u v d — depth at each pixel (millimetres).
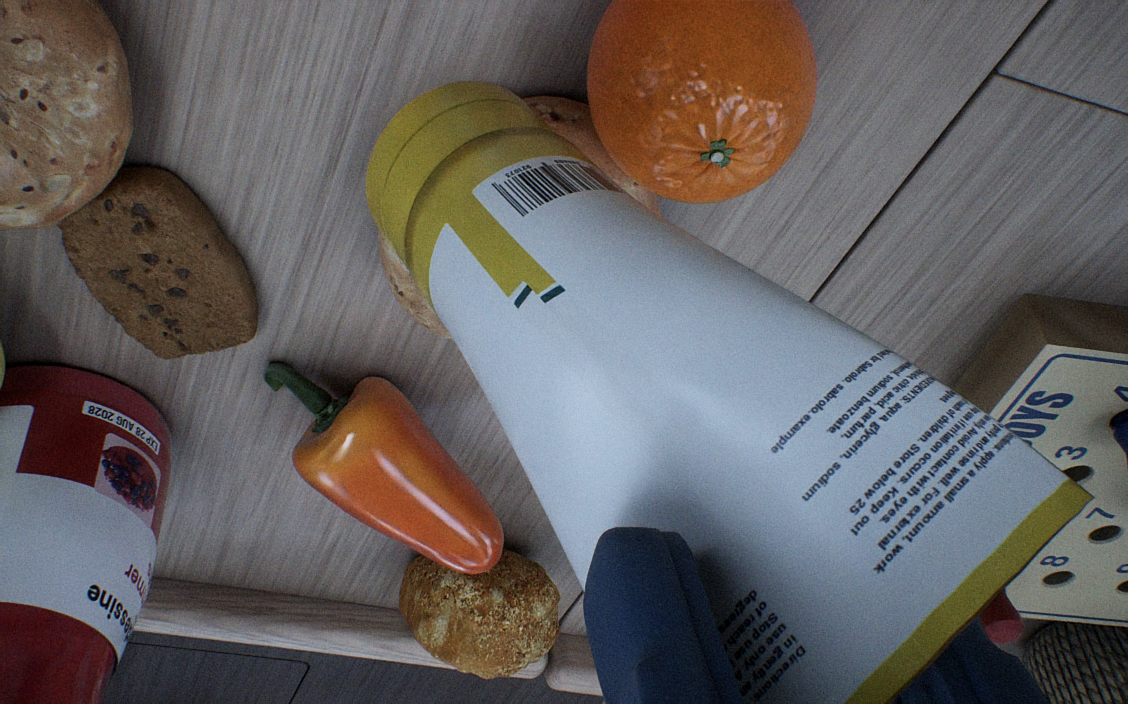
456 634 498
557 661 603
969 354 467
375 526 443
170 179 374
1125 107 383
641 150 312
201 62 350
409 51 351
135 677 2112
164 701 2184
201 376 450
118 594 409
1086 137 391
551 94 365
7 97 321
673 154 309
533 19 345
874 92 372
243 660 2096
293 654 2093
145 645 2035
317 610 568
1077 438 470
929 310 447
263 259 408
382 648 574
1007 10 353
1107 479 492
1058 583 554
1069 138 390
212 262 390
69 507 404
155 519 439
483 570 457
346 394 463
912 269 430
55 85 319
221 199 388
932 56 363
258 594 562
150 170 373
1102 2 354
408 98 363
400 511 436
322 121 367
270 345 440
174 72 352
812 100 317
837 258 423
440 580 505
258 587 561
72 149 331
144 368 445
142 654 2056
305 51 349
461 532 443
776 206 404
